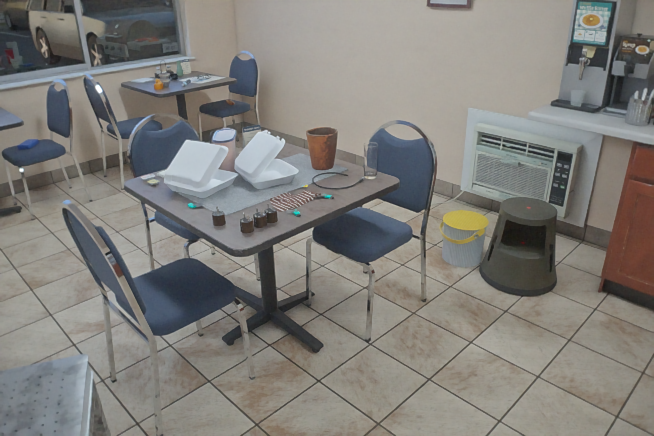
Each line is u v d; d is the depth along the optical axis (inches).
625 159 114.04
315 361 89.48
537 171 126.50
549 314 100.17
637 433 73.21
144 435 75.04
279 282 112.61
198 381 85.31
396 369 87.29
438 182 154.34
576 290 107.47
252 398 81.75
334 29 164.84
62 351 92.31
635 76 97.59
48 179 167.82
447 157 149.44
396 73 152.85
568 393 81.07
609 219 121.01
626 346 90.82
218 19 195.09
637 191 93.10
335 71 170.57
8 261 122.42
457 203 148.97
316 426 76.43
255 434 75.19
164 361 89.85
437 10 136.20
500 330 96.11
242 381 85.24
